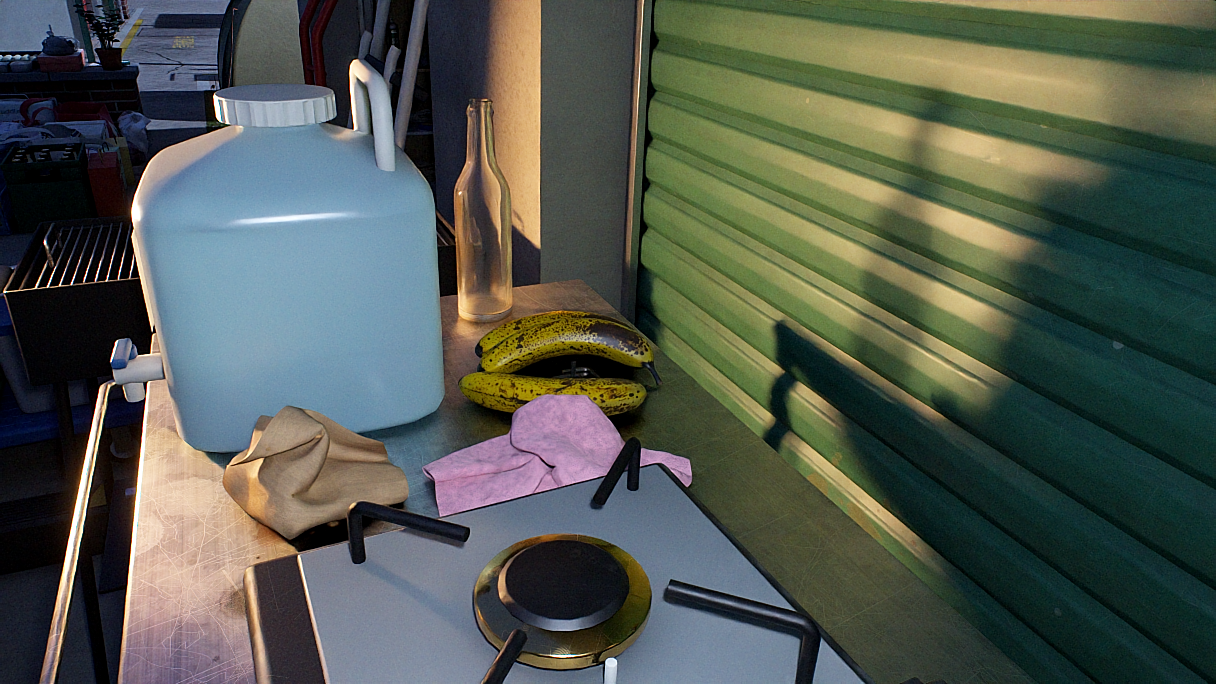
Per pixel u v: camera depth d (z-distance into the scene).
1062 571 0.752
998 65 0.731
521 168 1.424
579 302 1.004
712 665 0.411
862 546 0.604
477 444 0.690
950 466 0.851
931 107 0.818
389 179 0.655
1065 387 0.717
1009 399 0.775
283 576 0.466
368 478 0.619
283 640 0.423
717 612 0.444
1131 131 0.635
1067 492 0.737
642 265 1.460
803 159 1.000
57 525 1.686
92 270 1.392
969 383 0.815
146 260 0.614
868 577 0.574
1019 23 0.715
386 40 4.248
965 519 0.851
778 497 0.656
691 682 0.401
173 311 0.622
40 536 1.681
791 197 1.044
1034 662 0.791
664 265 1.366
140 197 0.614
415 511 0.624
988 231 0.768
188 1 16.308
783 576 0.572
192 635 0.507
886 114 0.864
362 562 0.471
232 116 0.650
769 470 0.690
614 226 1.437
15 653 1.501
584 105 1.326
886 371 0.921
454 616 0.436
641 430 0.740
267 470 0.589
